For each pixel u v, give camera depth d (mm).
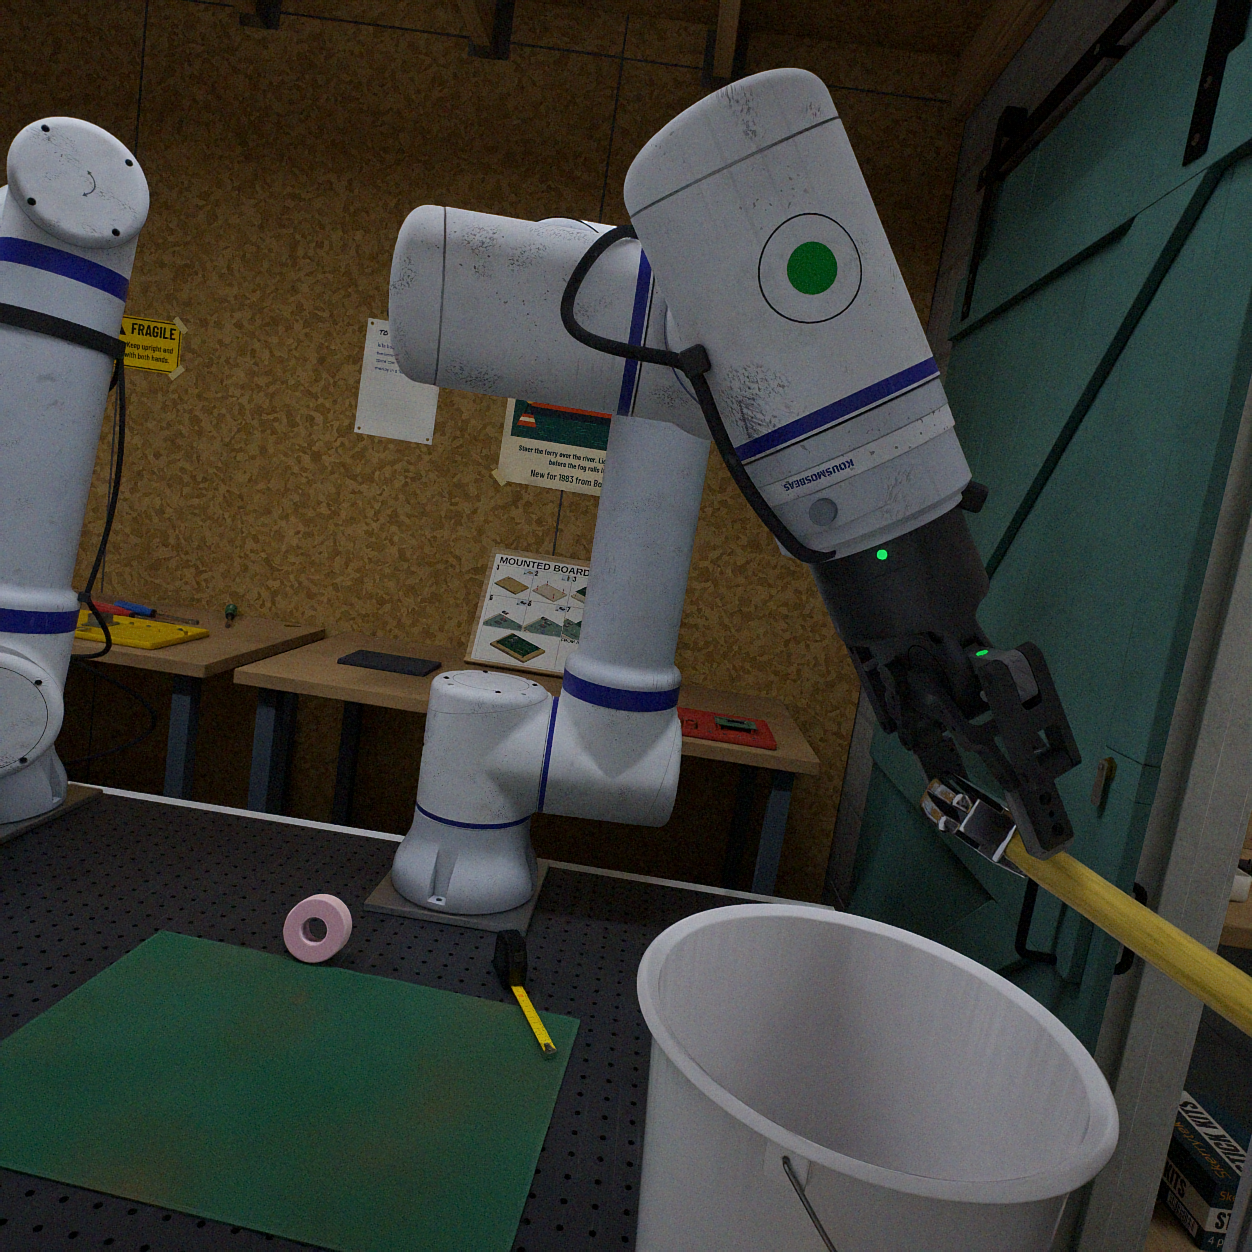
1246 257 837
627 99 2092
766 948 635
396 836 1305
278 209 2162
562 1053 837
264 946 949
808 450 356
